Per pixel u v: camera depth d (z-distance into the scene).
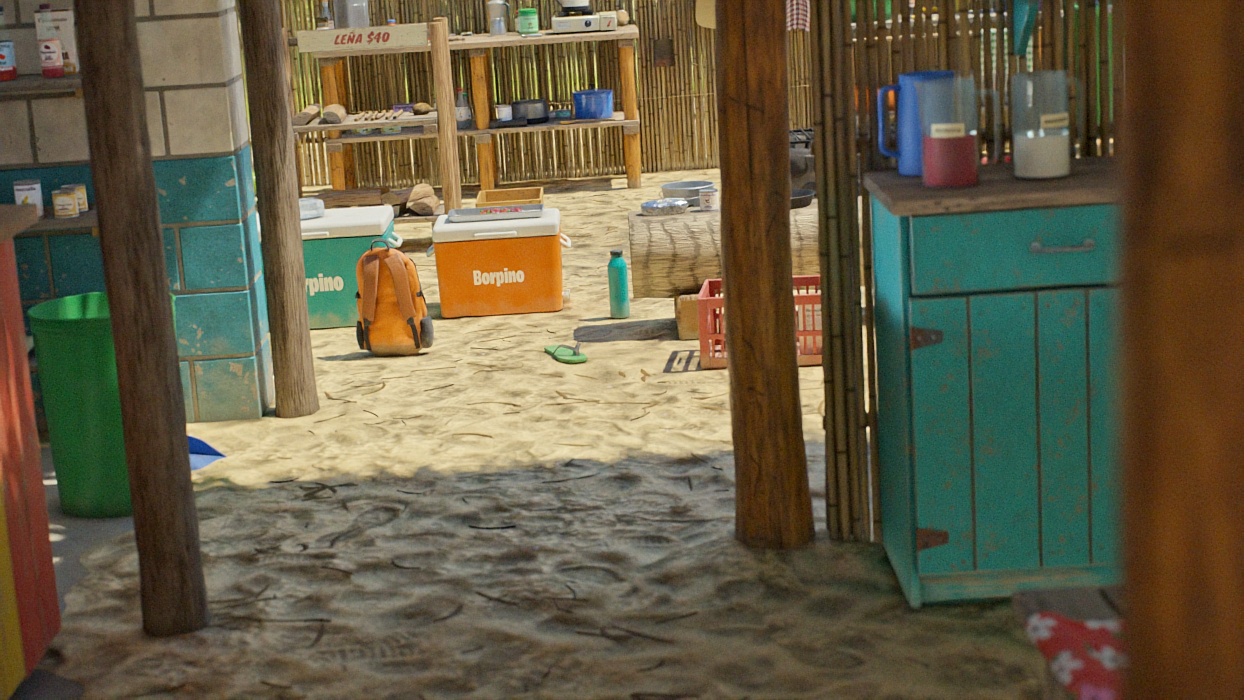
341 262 7.848
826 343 4.846
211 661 4.483
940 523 4.436
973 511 4.443
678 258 7.284
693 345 7.239
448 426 6.346
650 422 6.248
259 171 6.424
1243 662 1.167
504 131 10.950
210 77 6.320
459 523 5.347
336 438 6.276
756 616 4.549
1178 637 1.184
